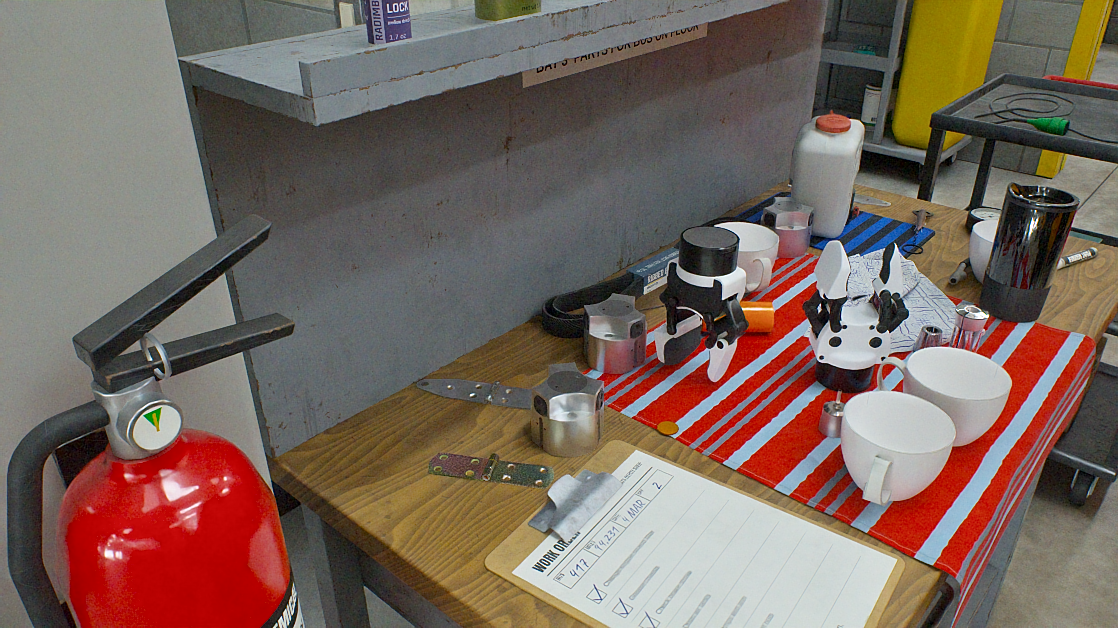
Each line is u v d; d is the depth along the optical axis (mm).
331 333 921
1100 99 2187
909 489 826
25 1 448
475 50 708
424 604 942
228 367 614
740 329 976
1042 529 2091
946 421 850
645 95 1215
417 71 670
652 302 1223
